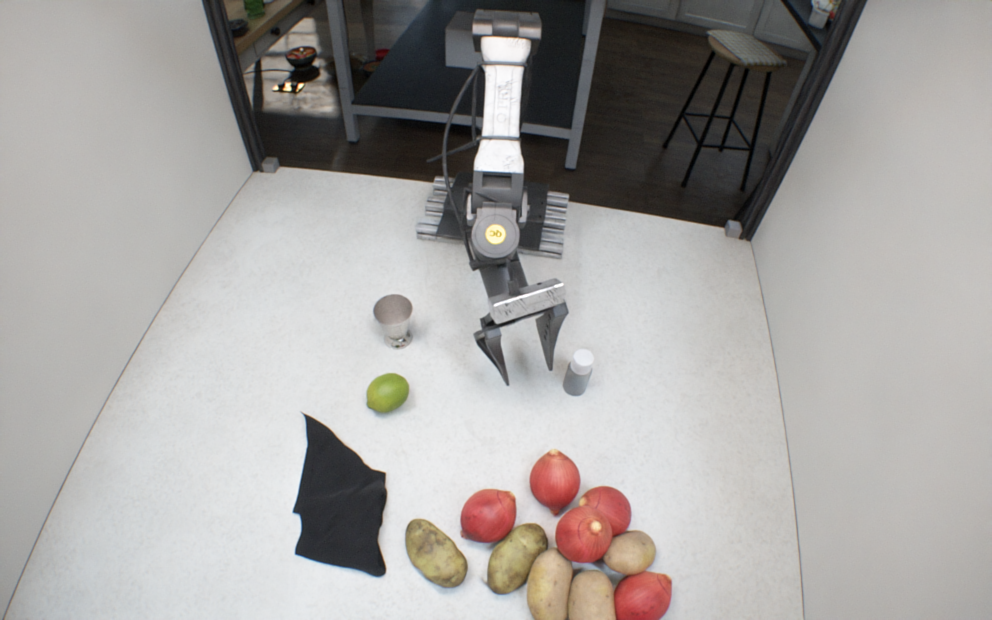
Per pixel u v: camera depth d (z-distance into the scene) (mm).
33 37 496
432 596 632
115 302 758
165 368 807
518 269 694
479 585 645
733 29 3439
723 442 790
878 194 626
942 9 484
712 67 3251
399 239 1020
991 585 339
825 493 652
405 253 998
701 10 3389
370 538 651
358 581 635
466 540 681
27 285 572
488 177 700
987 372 403
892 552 486
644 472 756
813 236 806
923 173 531
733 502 729
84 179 647
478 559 666
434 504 710
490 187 691
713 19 3421
